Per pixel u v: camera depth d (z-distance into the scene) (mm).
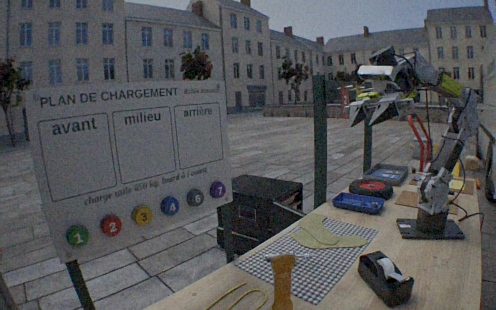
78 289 405
